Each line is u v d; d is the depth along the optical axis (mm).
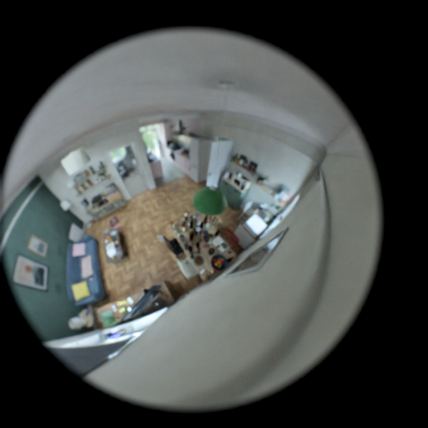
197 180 4141
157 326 488
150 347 214
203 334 209
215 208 925
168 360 123
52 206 1474
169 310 944
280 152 1483
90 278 1572
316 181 595
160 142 5430
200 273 1617
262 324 121
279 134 1268
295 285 145
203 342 167
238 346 100
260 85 175
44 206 1158
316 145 745
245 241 2301
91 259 1924
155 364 109
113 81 120
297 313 69
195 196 1024
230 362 69
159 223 3114
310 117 209
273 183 2021
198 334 221
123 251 2386
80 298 1170
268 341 67
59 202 1807
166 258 2487
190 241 1973
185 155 4141
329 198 222
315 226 240
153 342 256
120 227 3028
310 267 132
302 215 488
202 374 60
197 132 3330
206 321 293
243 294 335
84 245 2086
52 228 1349
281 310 118
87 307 1361
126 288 1970
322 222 187
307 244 224
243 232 2243
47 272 791
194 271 1898
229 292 476
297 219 543
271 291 210
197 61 101
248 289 345
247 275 531
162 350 180
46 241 1048
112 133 1839
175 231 2007
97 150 1899
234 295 389
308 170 1126
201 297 790
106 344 249
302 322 57
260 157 1982
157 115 2069
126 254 2505
